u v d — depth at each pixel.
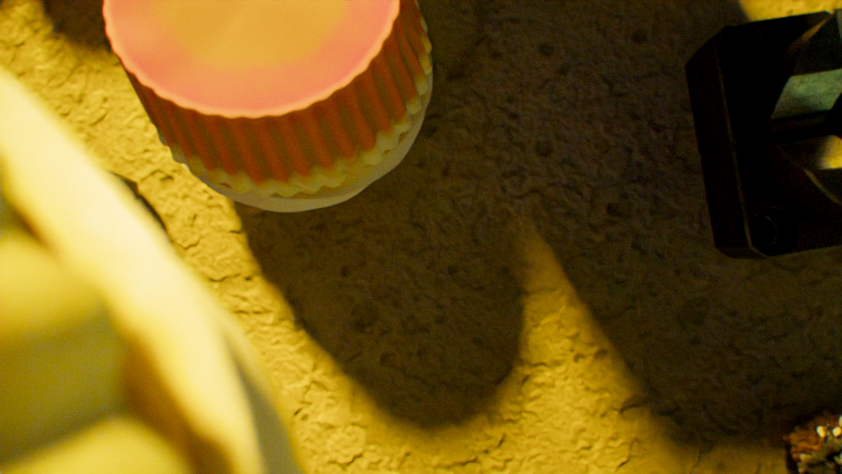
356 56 0.118
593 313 0.170
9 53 0.179
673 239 0.169
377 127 0.134
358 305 0.173
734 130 0.148
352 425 0.173
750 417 0.167
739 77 0.148
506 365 0.171
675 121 0.169
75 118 0.178
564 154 0.171
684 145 0.169
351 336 0.173
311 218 0.174
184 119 0.120
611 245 0.170
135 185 0.168
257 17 0.120
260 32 0.120
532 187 0.171
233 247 0.175
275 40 0.119
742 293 0.168
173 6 0.120
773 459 0.167
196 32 0.119
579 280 0.170
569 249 0.170
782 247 0.152
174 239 0.176
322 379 0.174
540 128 0.171
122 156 0.177
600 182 0.170
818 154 0.133
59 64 0.178
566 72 0.171
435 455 0.172
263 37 0.119
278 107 0.116
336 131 0.126
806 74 0.130
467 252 0.172
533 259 0.171
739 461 0.167
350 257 0.173
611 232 0.170
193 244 0.176
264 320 0.175
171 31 0.119
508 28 0.172
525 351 0.171
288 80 0.117
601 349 0.170
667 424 0.169
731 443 0.168
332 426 0.173
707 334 0.168
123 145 0.177
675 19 0.169
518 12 0.171
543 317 0.170
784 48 0.146
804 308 0.167
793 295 0.167
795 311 0.167
